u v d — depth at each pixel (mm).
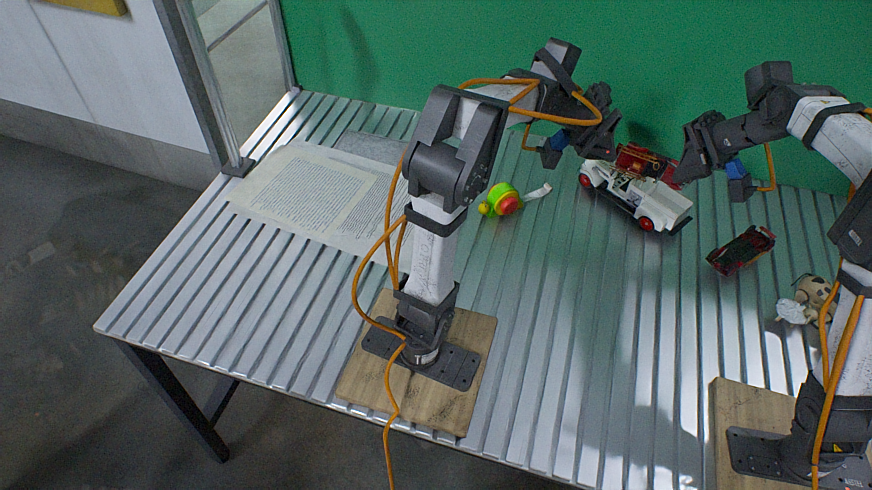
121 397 1671
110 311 1011
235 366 950
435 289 782
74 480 1509
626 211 1196
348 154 1301
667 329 984
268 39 3093
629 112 1229
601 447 856
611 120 888
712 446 844
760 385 911
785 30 1006
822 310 711
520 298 1031
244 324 992
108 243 2084
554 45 847
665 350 955
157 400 1664
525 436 856
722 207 1188
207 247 1114
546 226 1151
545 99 802
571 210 1182
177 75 1811
